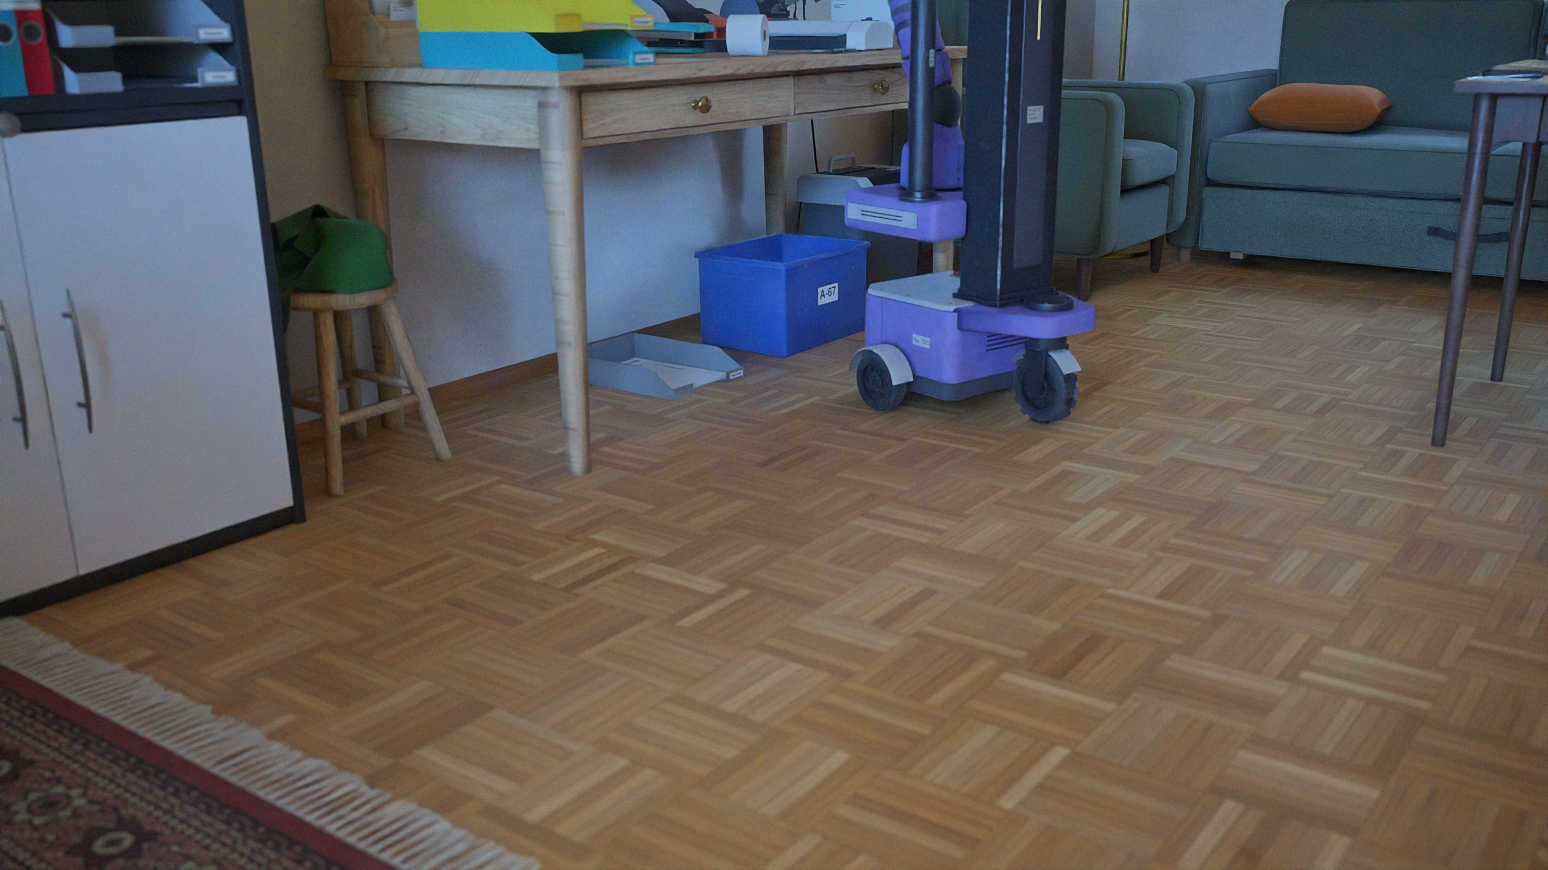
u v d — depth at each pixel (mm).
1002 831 1495
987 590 2108
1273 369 3348
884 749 1662
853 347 3606
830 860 1448
